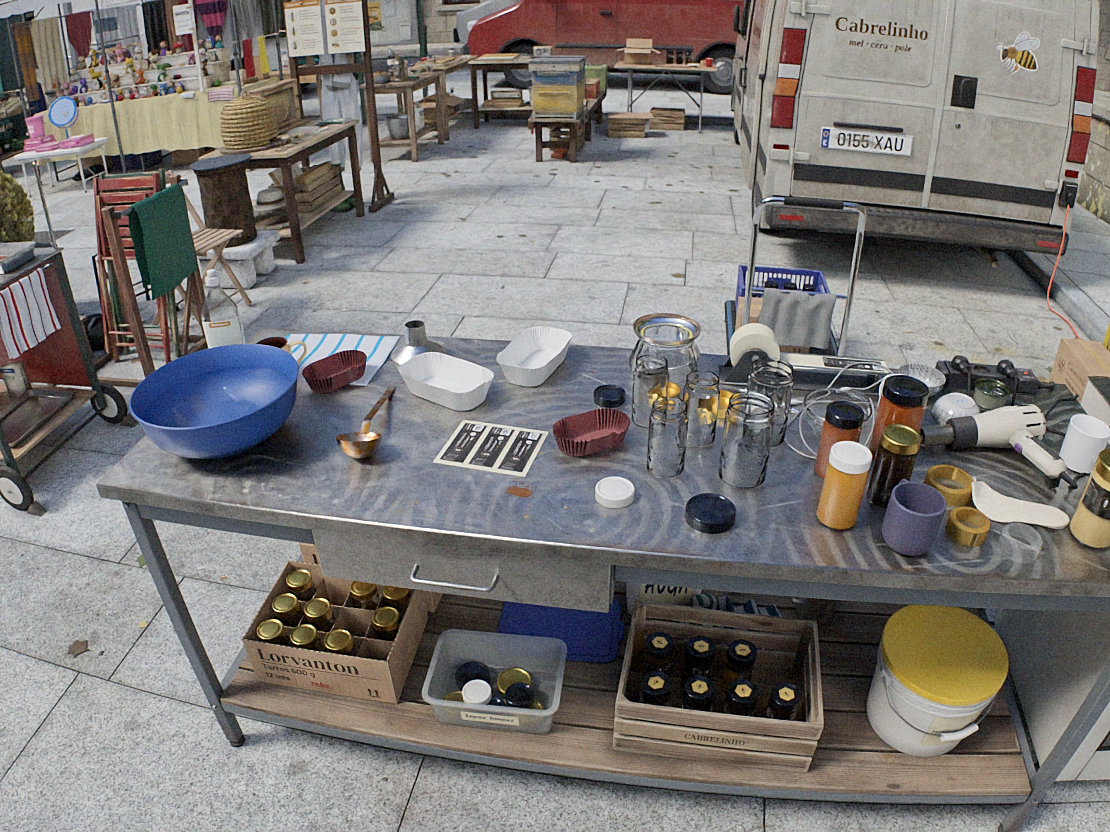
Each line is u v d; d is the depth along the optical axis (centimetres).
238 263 436.6
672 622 174.3
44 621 211.0
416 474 134.5
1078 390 301.9
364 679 164.9
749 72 504.2
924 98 376.4
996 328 386.4
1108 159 543.4
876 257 480.1
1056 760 131.9
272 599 179.3
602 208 571.4
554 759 155.3
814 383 159.5
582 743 158.7
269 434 136.9
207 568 235.4
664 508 125.3
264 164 449.8
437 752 160.5
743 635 171.1
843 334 293.1
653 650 163.0
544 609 193.1
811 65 380.3
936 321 393.2
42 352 296.9
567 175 663.0
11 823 150.4
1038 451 126.6
